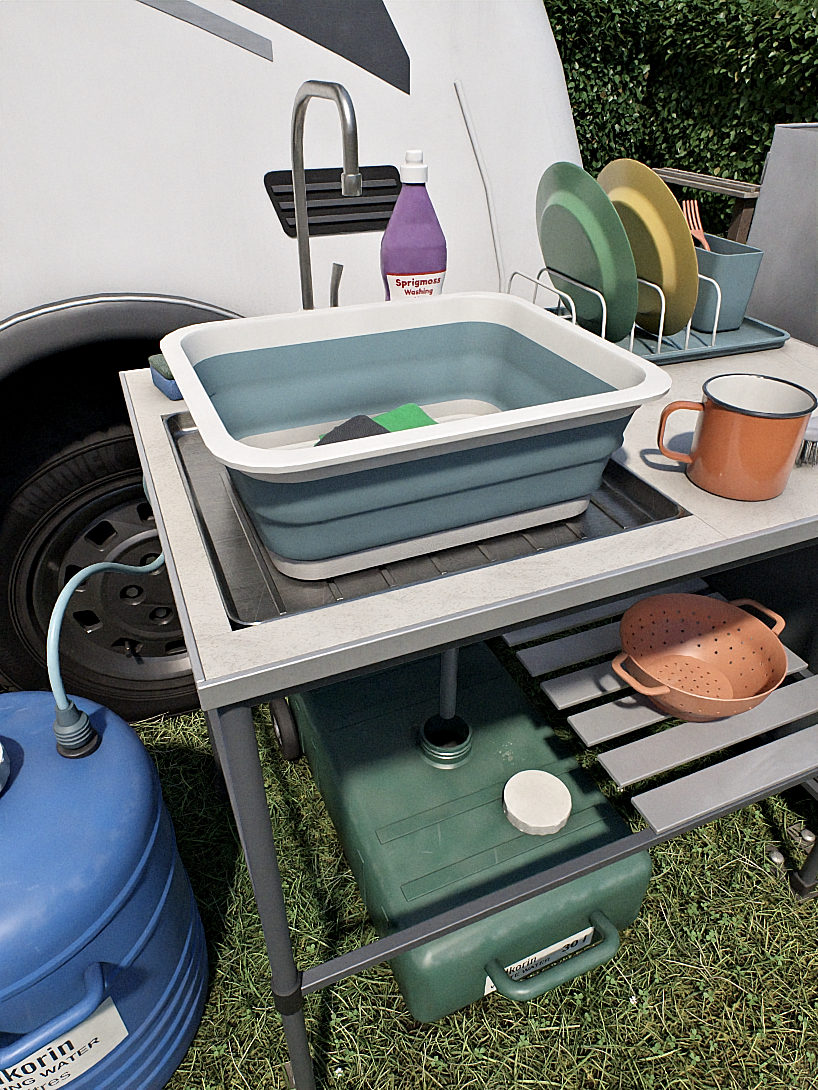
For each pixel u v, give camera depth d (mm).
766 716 968
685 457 641
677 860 1187
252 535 607
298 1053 754
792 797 1297
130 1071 846
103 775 778
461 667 1294
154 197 900
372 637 471
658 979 1042
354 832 1040
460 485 539
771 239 1029
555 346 682
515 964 961
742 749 1386
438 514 557
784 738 937
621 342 940
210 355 670
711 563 568
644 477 651
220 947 1069
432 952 887
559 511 617
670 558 547
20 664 1227
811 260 970
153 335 951
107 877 713
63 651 1264
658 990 1020
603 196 778
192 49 837
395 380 754
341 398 737
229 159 910
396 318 732
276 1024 990
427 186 1022
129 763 802
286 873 1172
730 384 642
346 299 1062
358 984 1032
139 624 1303
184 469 703
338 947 1067
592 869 803
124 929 753
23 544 1123
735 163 4667
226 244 960
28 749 791
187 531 574
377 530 541
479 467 537
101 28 796
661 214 820
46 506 1106
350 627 480
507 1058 934
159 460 673
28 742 800
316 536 520
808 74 4035
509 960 947
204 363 666
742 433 585
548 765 1115
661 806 852
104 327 922
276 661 454
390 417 713
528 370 723
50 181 850
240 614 525
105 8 788
